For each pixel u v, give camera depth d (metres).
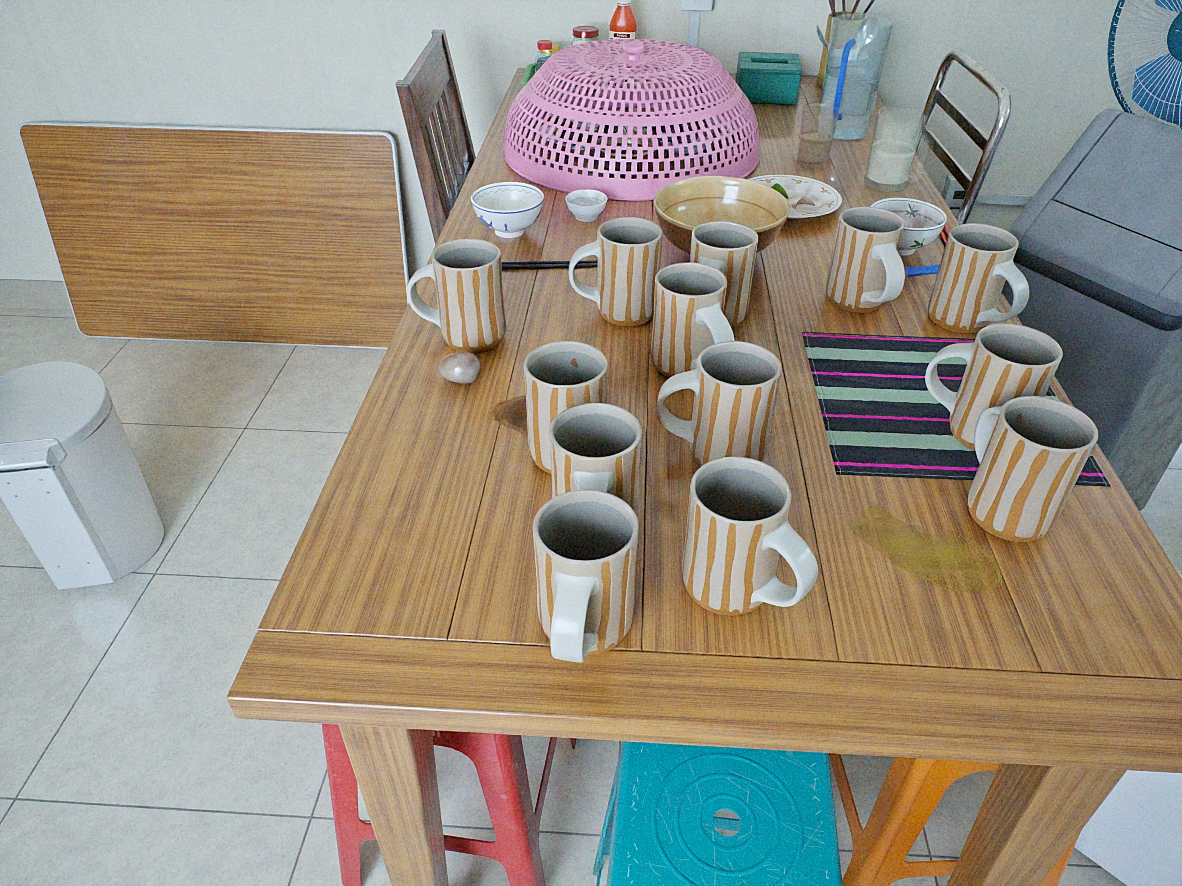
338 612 0.761
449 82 1.890
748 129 1.531
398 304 2.393
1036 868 0.916
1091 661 0.726
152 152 2.224
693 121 1.450
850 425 0.978
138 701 1.550
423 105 1.639
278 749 1.478
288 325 2.444
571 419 0.803
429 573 0.798
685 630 0.748
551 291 1.217
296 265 2.354
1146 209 1.470
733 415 0.850
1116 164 1.521
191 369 2.380
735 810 0.932
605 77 1.466
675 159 1.442
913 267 1.229
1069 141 2.131
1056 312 1.592
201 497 1.974
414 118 1.578
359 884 1.286
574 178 1.469
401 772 0.867
